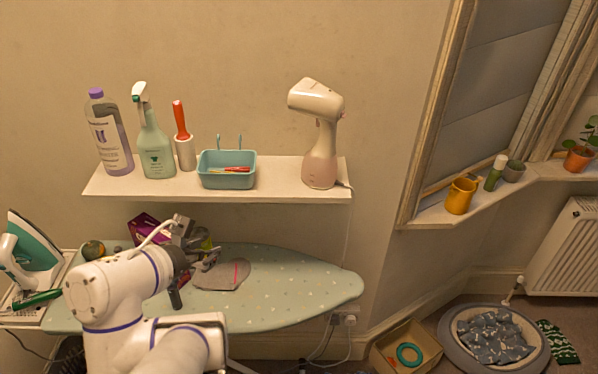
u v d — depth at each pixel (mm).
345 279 1316
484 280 2237
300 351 1958
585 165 1618
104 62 1035
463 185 1464
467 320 2095
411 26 974
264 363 1995
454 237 1815
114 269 689
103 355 685
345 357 1995
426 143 1191
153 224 1193
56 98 1101
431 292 2067
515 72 1332
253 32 984
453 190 1389
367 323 1834
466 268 2174
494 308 2105
